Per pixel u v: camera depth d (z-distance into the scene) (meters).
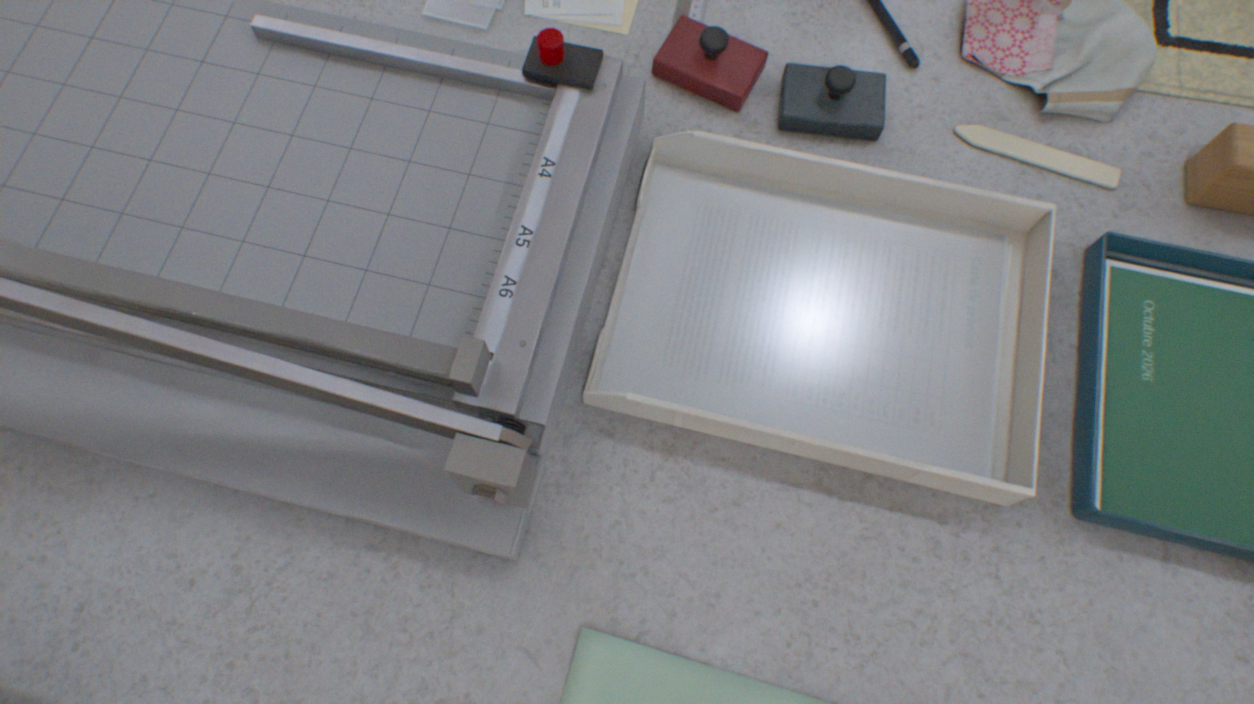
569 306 0.613
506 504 0.590
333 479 0.597
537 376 0.593
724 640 0.586
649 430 0.641
